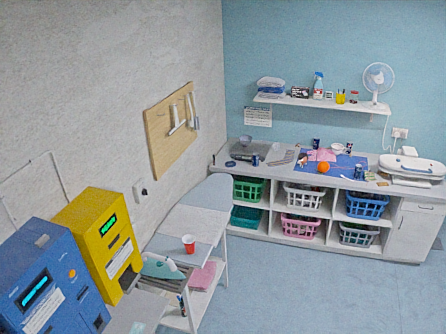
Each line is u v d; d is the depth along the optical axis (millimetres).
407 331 2074
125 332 1341
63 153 1157
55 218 1128
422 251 2510
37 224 990
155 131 1798
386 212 2673
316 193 2584
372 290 2469
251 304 2444
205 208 2161
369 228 2962
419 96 2451
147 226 1897
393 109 2589
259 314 2355
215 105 2819
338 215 2681
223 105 3042
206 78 2521
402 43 2288
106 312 1217
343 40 2442
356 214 2599
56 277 926
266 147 2909
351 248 2780
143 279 1640
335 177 2520
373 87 2378
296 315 2325
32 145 999
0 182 878
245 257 2913
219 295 2535
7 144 893
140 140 1706
